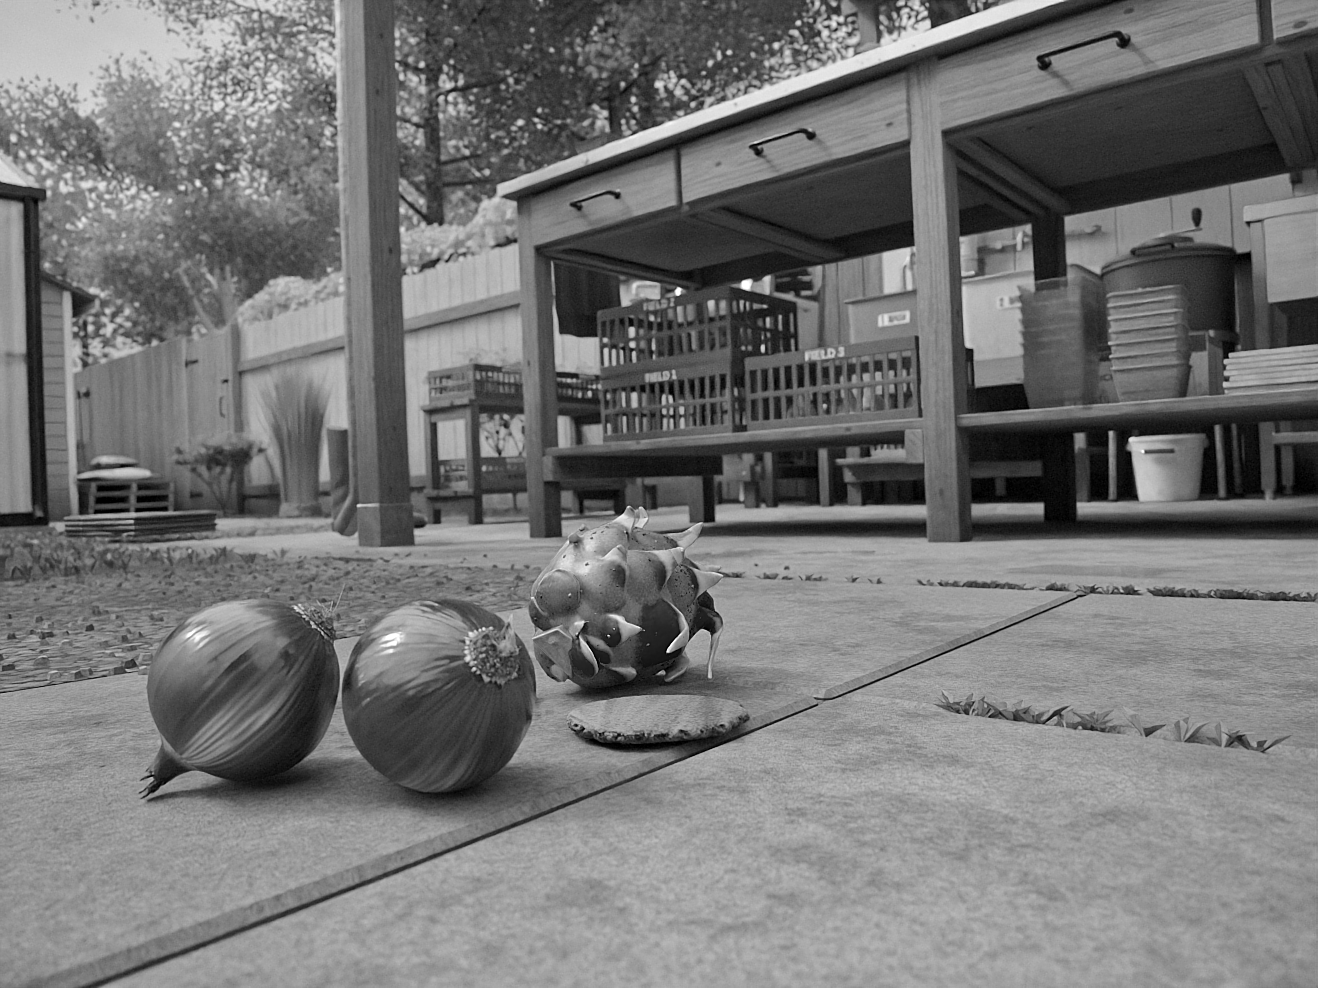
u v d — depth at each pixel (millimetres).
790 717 475
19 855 317
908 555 1390
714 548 1703
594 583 519
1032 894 263
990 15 1491
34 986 230
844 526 2273
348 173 2219
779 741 432
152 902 278
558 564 539
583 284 2570
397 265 2223
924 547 1527
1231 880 263
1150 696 485
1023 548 1426
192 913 270
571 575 521
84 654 759
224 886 289
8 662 729
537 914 265
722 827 327
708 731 430
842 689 545
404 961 240
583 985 225
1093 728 429
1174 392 1467
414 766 346
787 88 1747
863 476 3668
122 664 686
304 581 1317
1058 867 280
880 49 1620
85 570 1702
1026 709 445
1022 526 1979
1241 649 593
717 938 247
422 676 343
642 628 525
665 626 530
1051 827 312
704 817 338
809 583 1074
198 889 287
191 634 371
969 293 3403
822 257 2452
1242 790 336
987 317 3366
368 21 2173
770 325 3959
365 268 2180
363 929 258
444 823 341
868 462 3587
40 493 4555
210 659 363
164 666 367
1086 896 260
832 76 1684
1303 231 2666
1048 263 2088
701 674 594
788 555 1481
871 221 2180
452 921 262
